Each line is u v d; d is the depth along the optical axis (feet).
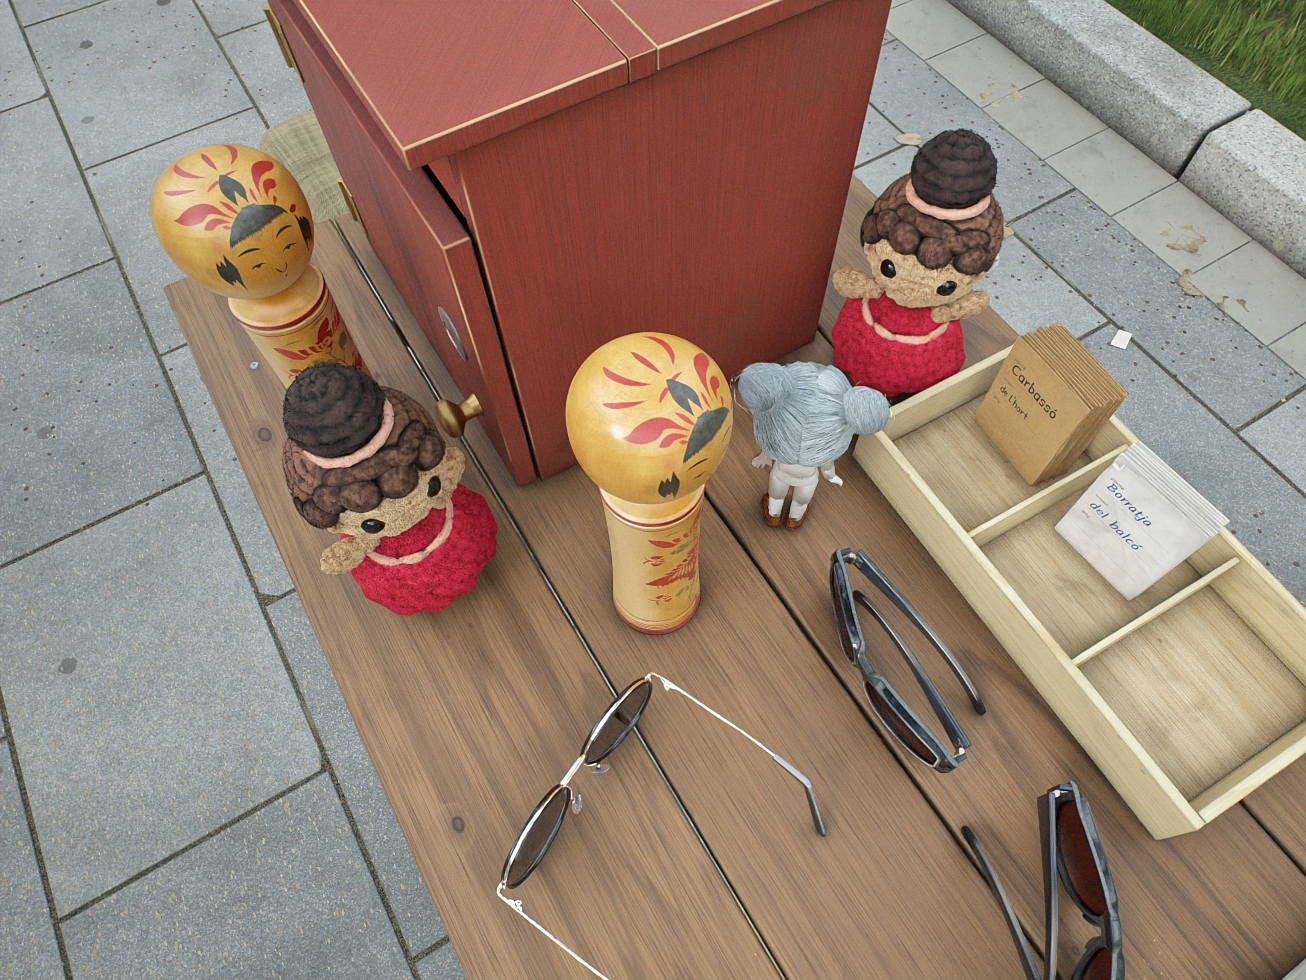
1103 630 1.812
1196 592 1.850
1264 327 5.416
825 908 1.583
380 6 1.271
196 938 3.866
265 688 4.406
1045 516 1.941
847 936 1.561
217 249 1.381
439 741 1.736
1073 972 1.530
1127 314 5.488
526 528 1.960
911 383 1.989
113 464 5.050
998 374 1.910
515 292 1.475
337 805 4.129
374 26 1.249
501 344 1.604
